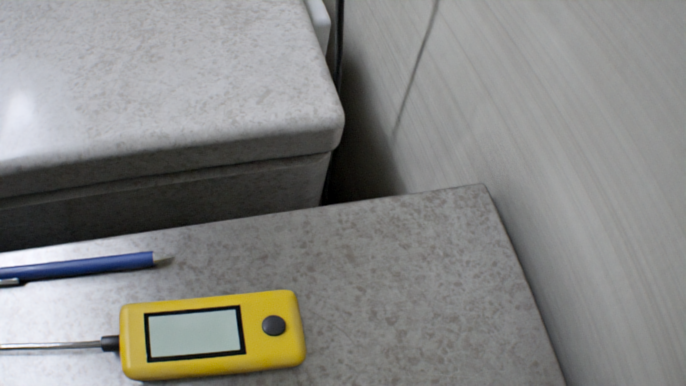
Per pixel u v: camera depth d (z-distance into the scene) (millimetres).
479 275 289
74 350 233
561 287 283
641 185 208
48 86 370
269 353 233
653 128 194
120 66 390
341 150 740
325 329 261
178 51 406
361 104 610
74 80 376
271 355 232
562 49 245
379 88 538
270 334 236
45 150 339
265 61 411
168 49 406
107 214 431
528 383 257
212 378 238
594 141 236
